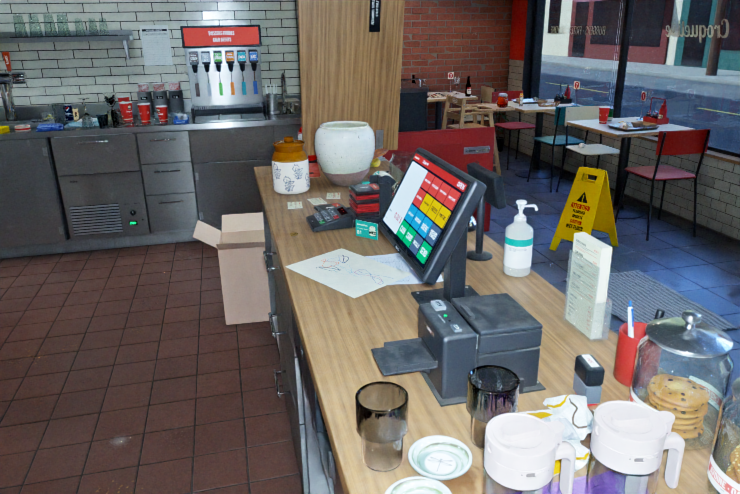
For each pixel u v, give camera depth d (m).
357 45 2.750
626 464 0.767
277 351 3.081
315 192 2.471
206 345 3.151
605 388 1.122
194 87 4.765
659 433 0.768
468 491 0.881
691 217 4.910
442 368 1.065
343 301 1.494
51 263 4.293
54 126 4.193
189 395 2.726
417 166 1.456
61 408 2.649
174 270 4.132
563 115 5.639
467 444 0.980
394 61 2.827
